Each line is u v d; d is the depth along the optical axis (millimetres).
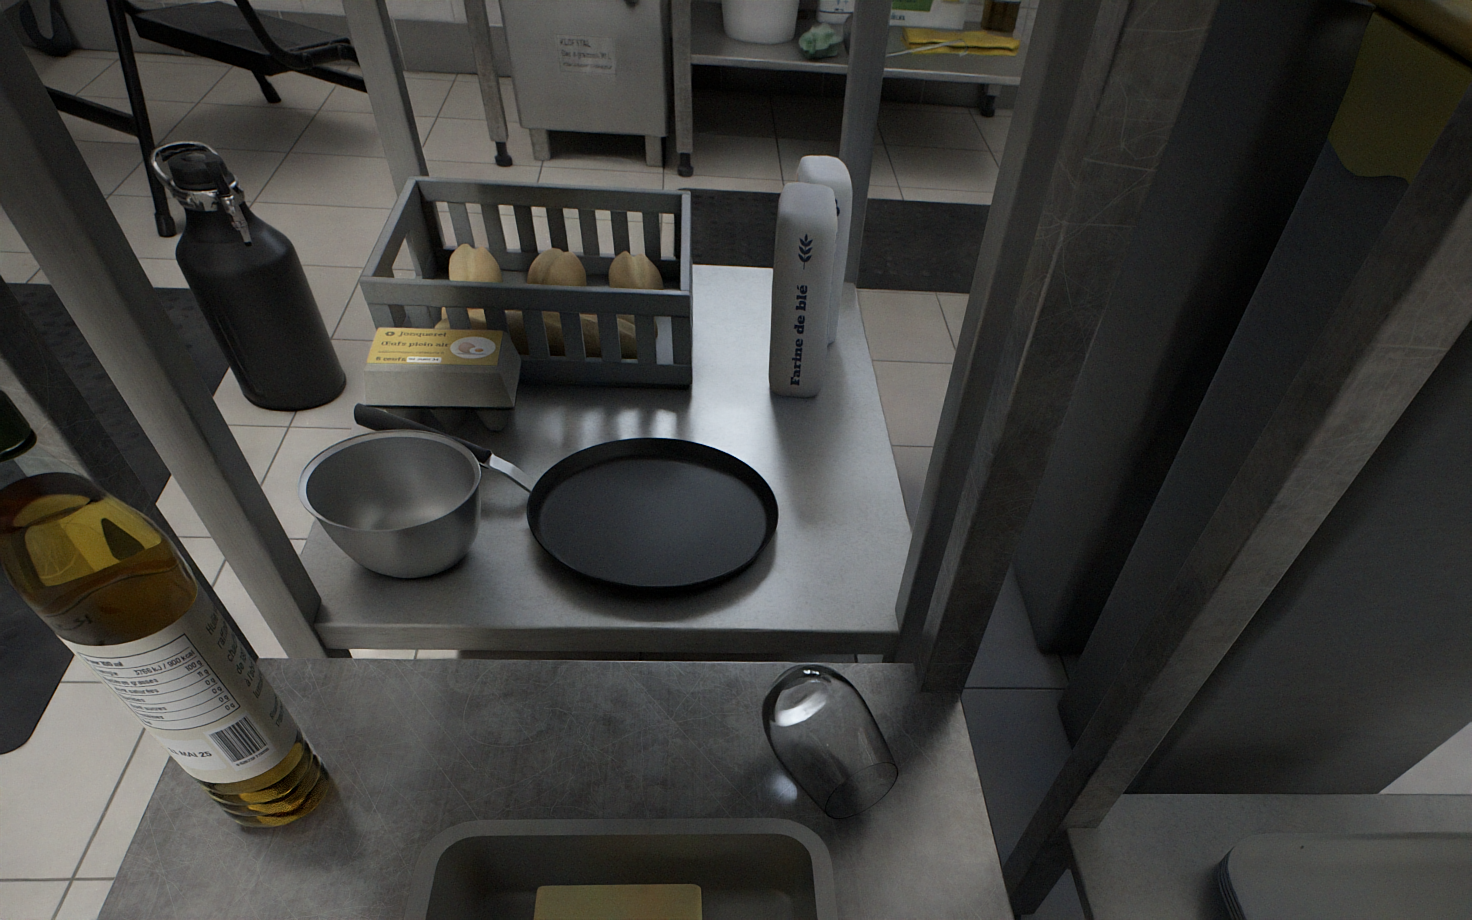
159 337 506
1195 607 473
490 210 990
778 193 1855
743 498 820
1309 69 573
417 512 774
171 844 549
